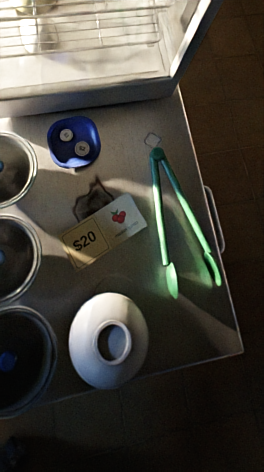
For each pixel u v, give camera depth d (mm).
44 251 764
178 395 1457
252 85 1955
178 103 910
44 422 1385
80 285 750
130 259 777
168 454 1394
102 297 686
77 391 693
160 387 1459
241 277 1624
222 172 1774
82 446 1374
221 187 1749
